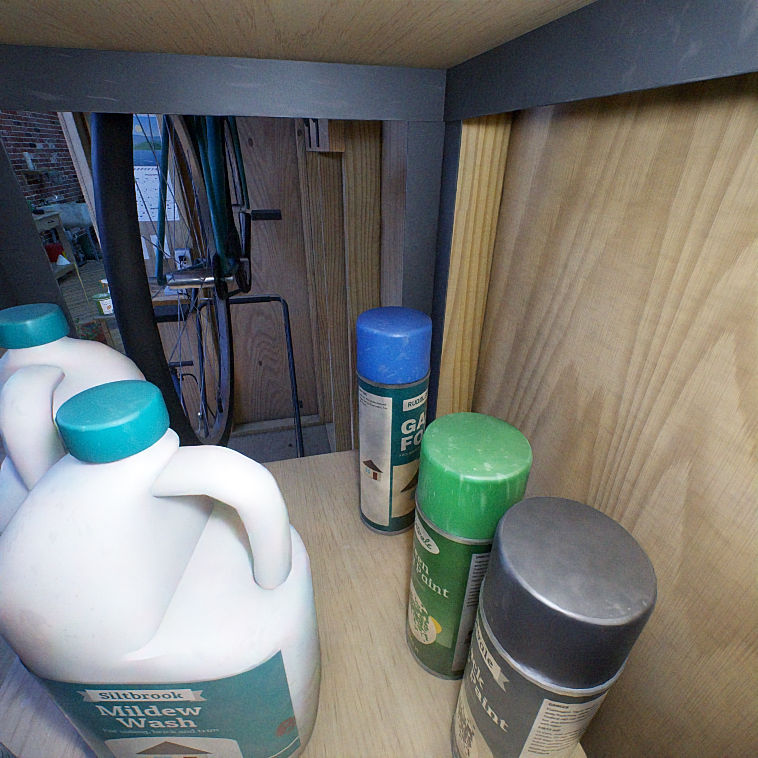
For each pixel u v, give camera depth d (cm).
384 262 103.1
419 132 37.1
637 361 30.4
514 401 48.3
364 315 33.6
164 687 18.4
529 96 24.5
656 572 30.7
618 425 32.9
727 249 23.4
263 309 235.7
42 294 36.2
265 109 33.3
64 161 711.3
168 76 30.9
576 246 35.4
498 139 43.0
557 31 21.6
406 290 44.2
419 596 27.6
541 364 42.2
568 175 35.4
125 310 42.7
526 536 17.4
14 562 15.8
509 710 18.7
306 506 44.5
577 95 20.7
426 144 37.7
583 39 20.0
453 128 35.7
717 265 24.0
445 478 21.3
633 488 32.0
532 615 15.4
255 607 20.2
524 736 18.9
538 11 20.4
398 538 40.9
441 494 22.0
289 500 45.2
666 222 26.9
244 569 21.7
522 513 18.5
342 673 30.3
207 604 19.7
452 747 26.3
